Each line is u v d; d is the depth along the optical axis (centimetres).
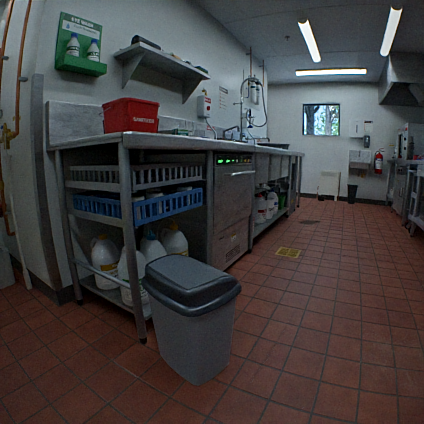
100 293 115.0
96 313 119.9
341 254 202.7
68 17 100.4
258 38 277.4
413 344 87.5
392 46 238.8
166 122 182.6
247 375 84.4
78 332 102.8
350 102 421.1
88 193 124.1
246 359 93.3
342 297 136.4
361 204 434.2
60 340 95.0
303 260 193.7
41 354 83.7
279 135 505.1
